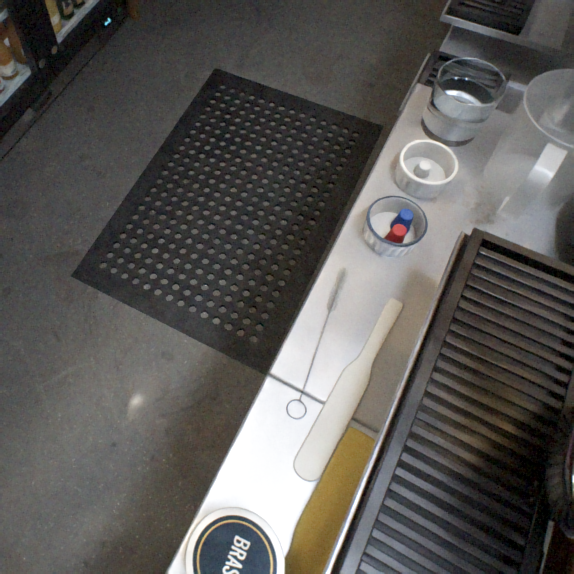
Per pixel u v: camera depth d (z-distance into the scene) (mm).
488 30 1042
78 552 1334
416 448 483
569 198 750
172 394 1502
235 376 1515
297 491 598
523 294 545
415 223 730
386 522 457
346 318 688
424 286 702
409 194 767
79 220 1790
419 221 719
